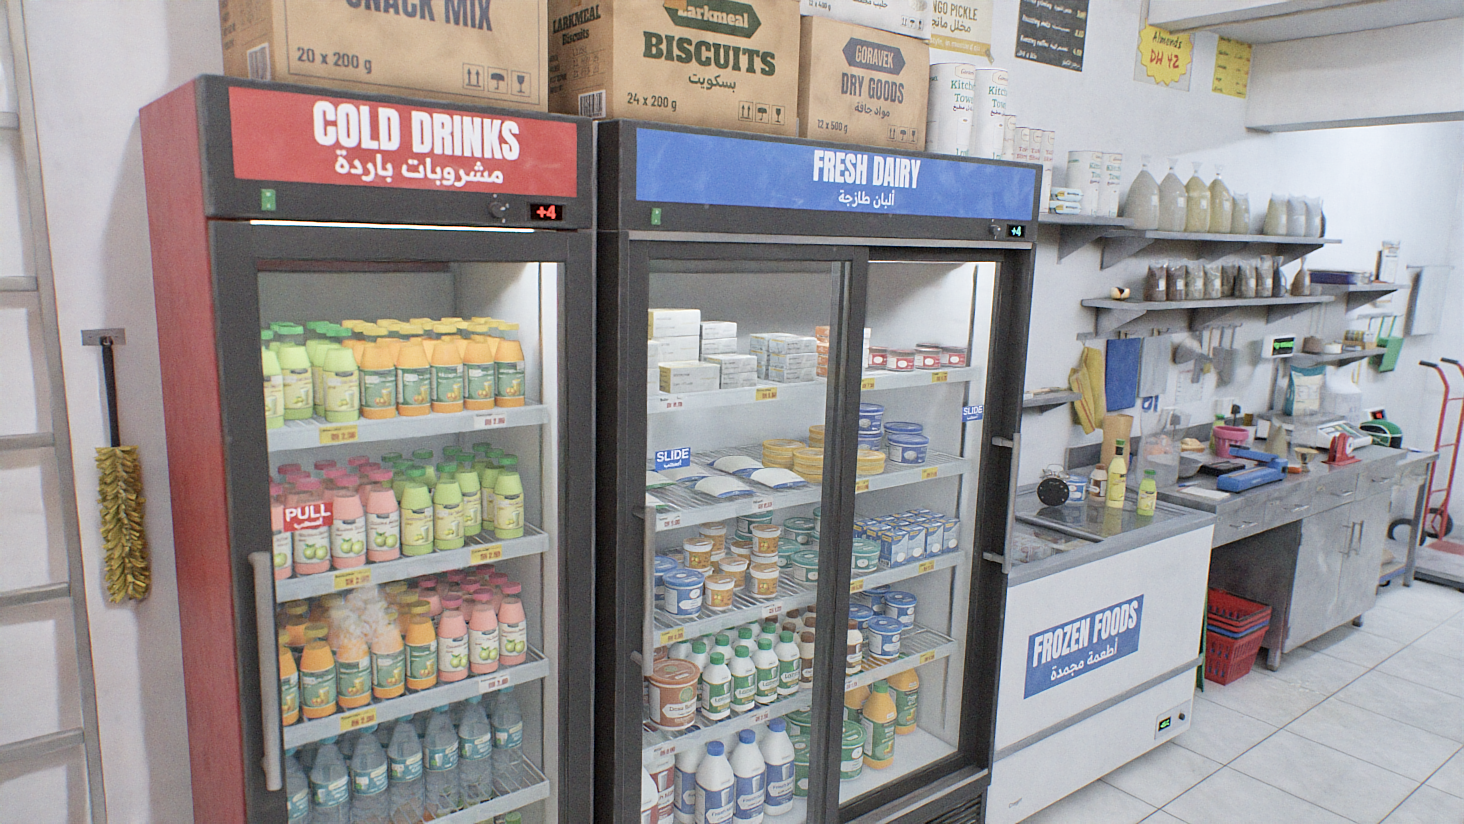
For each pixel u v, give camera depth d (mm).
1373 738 3658
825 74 2084
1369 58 4004
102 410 1909
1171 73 3981
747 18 1919
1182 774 3360
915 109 2287
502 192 1650
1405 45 3904
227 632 1588
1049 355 3793
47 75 1775
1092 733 3148
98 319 1881
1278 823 3096
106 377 1859
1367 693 4027
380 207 1533
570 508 1833
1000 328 2549
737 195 1901
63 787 1976
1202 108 4171
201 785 1970
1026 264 2513
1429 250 6001
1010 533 2588
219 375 1462
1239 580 4263
